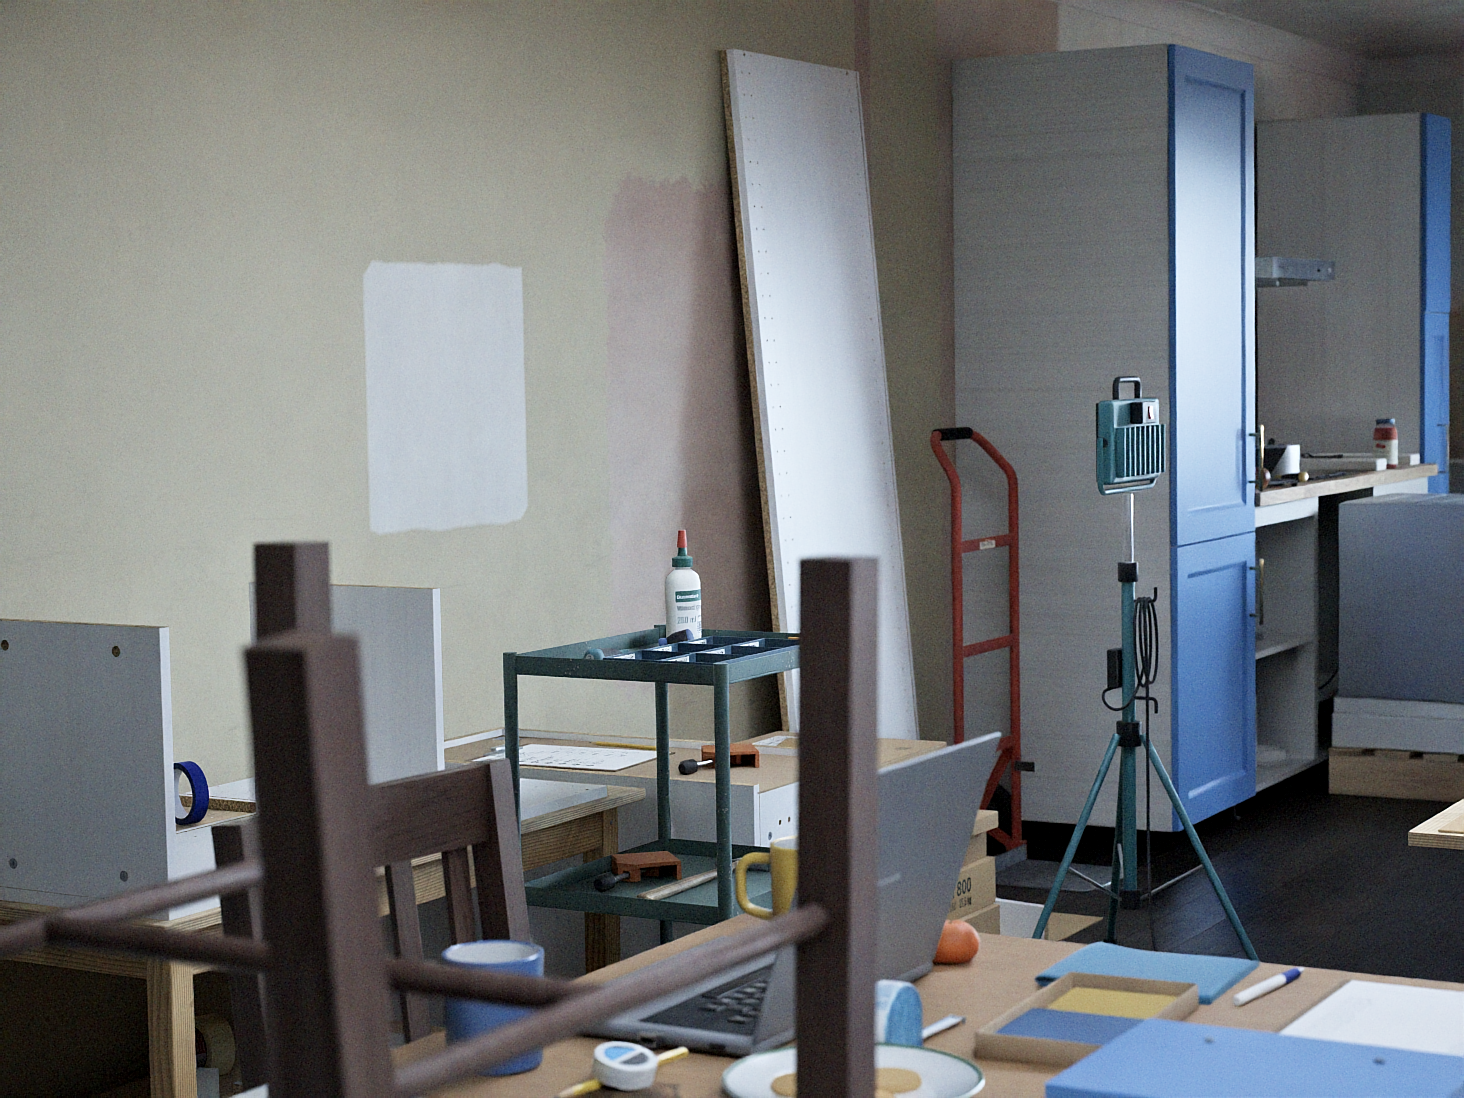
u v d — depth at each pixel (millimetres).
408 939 2481
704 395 5774
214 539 4391
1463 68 9694
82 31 4099
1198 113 6693
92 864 3433
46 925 1440
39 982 4064
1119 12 7799
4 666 3487
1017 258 6766
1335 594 8236
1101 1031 2106
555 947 4553
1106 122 6616
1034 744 6843
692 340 5724
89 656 3409
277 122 4507
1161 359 6589
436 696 3860
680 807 4402
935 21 6739
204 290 4356
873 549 6201
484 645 5072
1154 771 6680
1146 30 8019
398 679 3891
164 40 4260
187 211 4316
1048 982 2324
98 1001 4177
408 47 4822
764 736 5595
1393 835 6995
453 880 2550
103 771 3411
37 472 4036
